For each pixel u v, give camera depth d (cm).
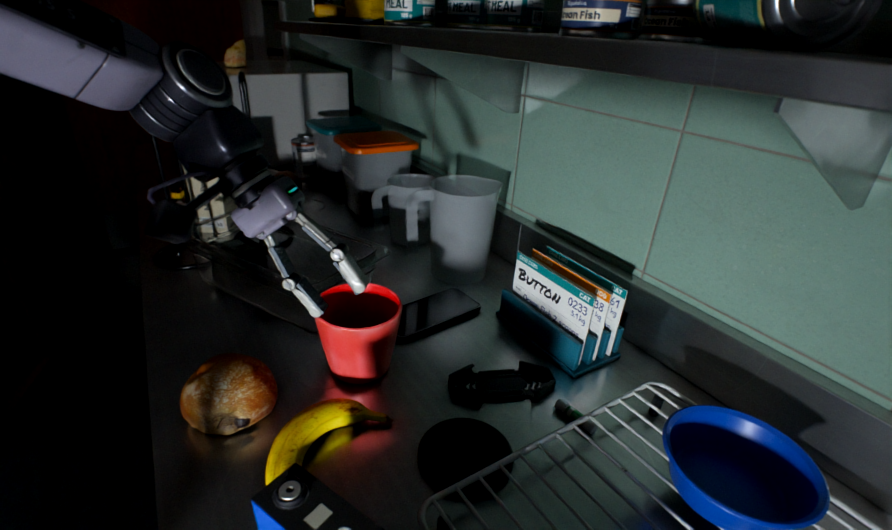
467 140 96.4
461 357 63.3
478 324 70.4
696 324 57.9
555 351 62.5
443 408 54.8
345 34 72.6
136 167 134.6
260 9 267.1
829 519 43.3
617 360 63.9
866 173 39.6
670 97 56.9
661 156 59.7
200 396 48.1
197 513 41.8
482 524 38.9
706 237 56.8
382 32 61.8
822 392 47.0
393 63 116.9
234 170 36.1
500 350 65.0
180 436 49.4
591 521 42.6
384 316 61.1
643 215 64.0
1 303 154.9
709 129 53.7
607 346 62.0
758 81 25.1
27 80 28.3
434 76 101.9
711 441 46.6
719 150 53.2
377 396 56.1
